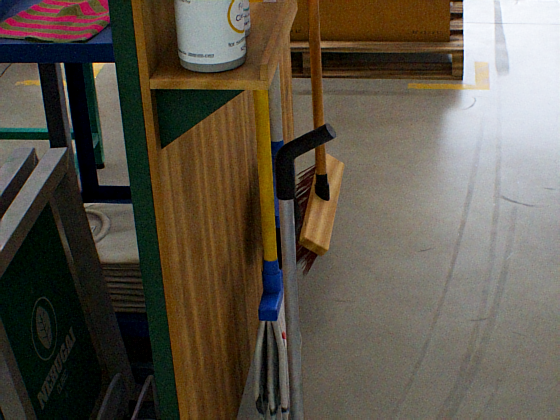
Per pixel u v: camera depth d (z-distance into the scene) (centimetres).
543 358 280.9
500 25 475.0
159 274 180.0
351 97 417.1
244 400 271.4
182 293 188.2
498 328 292.5
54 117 317.6
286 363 238.0
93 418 244.8
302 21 429.7
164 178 174.1
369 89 422.7
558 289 306.6
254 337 261.5
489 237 330.8
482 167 367.6
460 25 442.3
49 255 229.0
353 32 429.8
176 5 161.5
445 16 422.7
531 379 274.0
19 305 213.2
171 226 179.4
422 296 306.2
